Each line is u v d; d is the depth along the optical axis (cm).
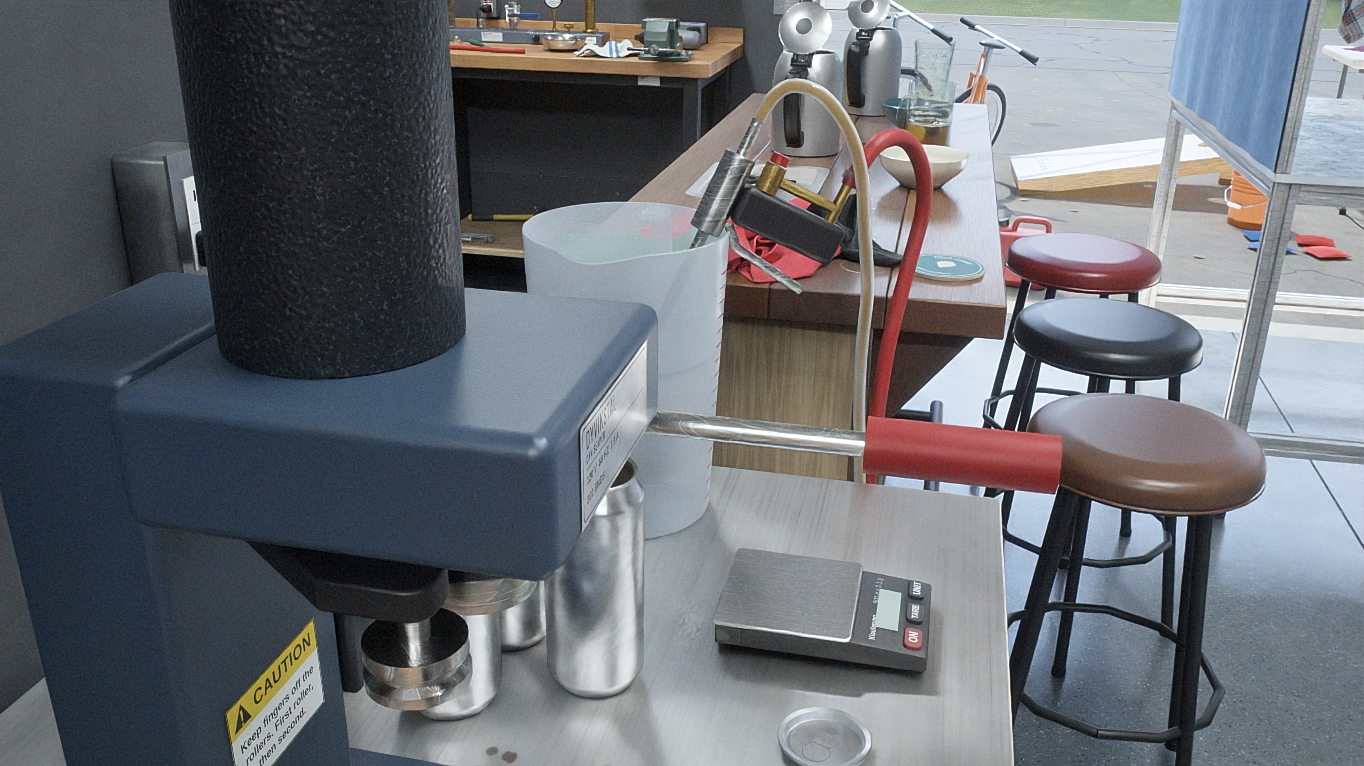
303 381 41.0
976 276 141.2
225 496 40.3
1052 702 212.8
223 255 40.5
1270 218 250.1
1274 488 293.0
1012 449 50.9
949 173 181.5
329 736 59.2
